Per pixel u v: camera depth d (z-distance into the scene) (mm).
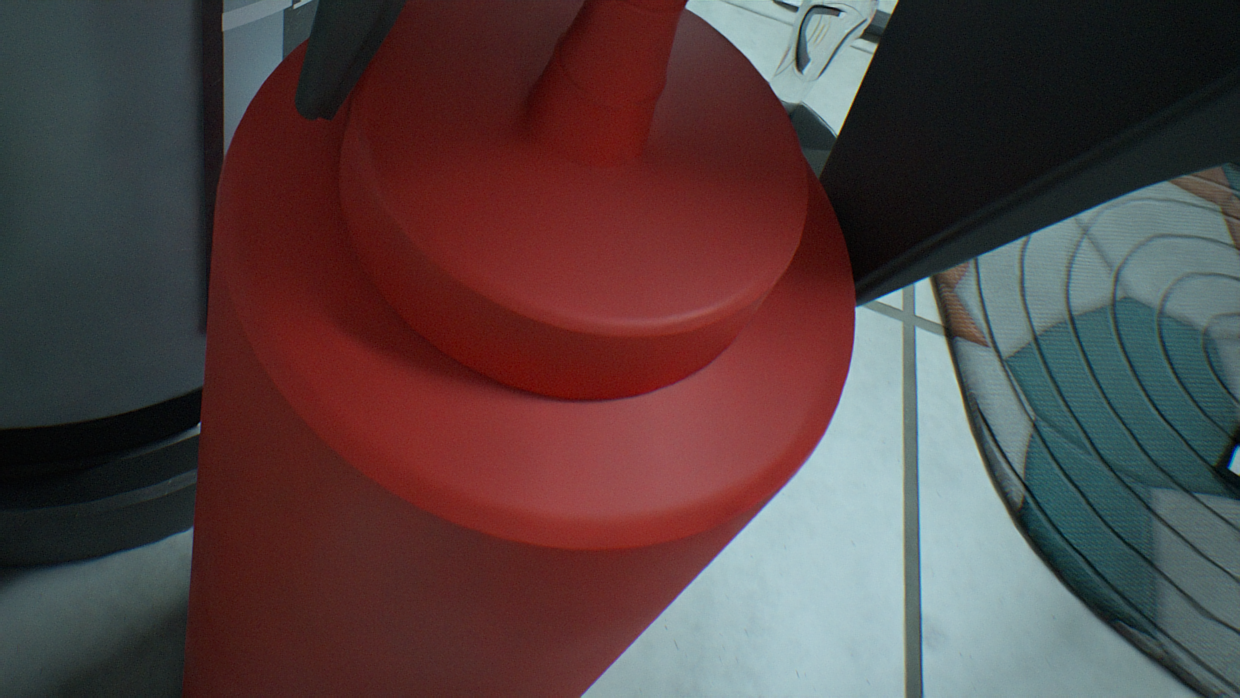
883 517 247
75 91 145
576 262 75
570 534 74
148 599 205
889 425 264
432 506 73
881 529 245
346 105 94
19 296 167
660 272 76
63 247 162
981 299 294
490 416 77
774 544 238
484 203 77
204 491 110
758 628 224
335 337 79
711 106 89
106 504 194
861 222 98
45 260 163
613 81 77
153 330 183
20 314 169
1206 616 244
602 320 73
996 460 261
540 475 75
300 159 89
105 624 200
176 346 188
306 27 160
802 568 235
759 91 91
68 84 143
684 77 90
